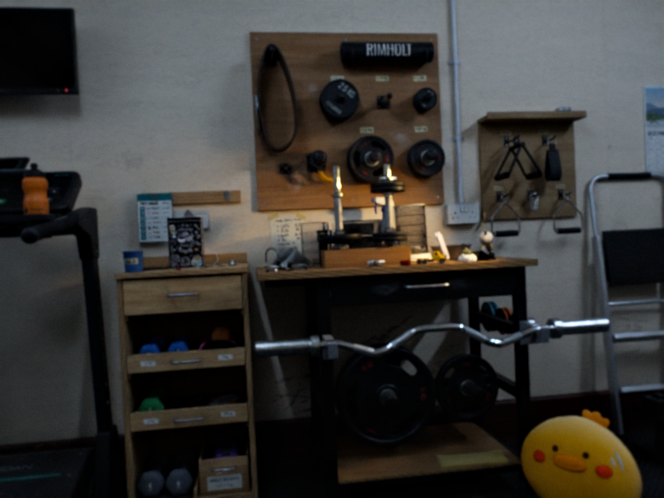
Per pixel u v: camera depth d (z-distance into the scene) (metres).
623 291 2.643
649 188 2.655
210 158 2.361
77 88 2.160
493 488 2.090
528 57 2.559
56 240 2.277
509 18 2.544
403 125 2.461
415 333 1.818
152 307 1.909
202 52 2.351
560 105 2.585
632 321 2.651
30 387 2.270
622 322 2.644
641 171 2.648
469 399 2.164
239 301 1.951
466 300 2.532
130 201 2.317
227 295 1.945
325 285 1.908
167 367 1.919
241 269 1.939
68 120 2.278
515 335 1.871
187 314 2.306
